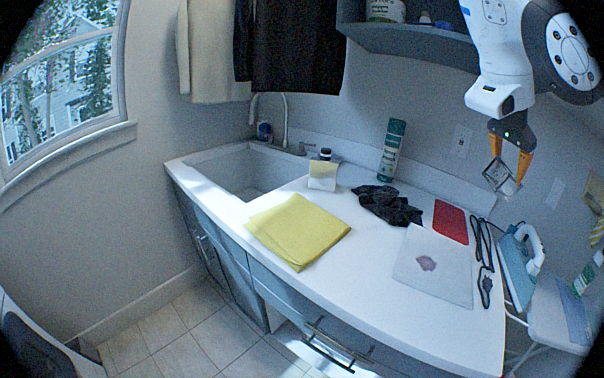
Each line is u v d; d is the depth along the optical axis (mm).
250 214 453
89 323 449
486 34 80
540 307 142
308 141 913
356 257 353
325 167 536
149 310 845
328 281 303
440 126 522
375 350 286
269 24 314
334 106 766
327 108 791
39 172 205
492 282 258
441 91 465
